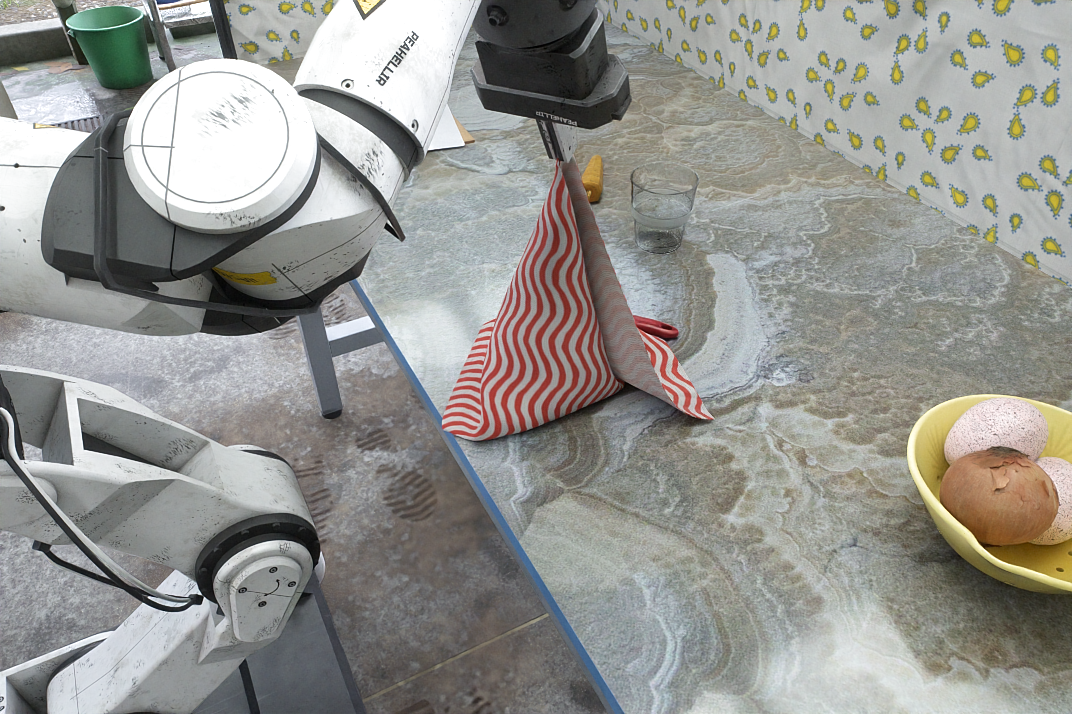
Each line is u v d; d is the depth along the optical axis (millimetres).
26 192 352
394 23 390
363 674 1439
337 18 393
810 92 1183
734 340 860
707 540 668
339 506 1721
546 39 535
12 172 354
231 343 2127
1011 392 798
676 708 562
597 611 619
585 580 639
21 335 2155
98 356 2090
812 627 608
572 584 637
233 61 351
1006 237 978
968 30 941
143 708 1047
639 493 705
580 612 618
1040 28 869
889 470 723
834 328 874
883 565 649
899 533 672
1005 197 963
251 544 929
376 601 1549
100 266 329
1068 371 821
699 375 819
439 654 1467
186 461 967
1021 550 645
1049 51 868
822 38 1133
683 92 1339
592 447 746
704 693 570
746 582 638
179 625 1016
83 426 877
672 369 824
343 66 382
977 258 972
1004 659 589
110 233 340
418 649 1474
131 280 348
